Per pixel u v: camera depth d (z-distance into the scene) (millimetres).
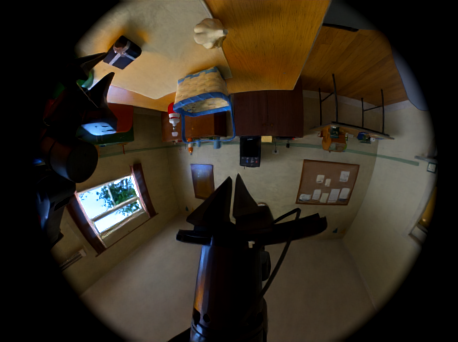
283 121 1057
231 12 60
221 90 218
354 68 392
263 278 84
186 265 1401
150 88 243
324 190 1463
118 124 512
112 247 901
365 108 826
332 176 1360
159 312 483
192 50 138
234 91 375
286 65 187
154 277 992
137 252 1341
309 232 59
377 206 817
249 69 227
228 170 1967
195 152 2102
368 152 998
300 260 1408
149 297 635
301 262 1360
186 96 222
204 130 1377
